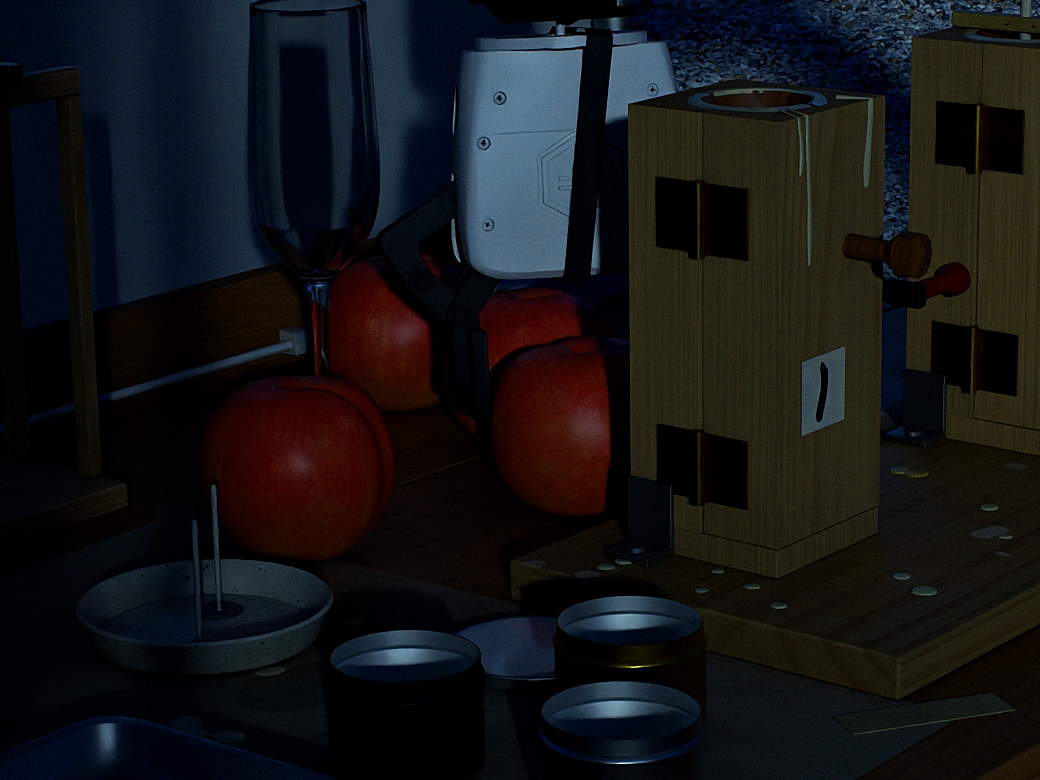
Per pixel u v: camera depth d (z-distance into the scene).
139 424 1.447
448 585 1.208
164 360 1.488
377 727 0.996
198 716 1.072
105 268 1.593
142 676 1.113
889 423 1.360
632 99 1.265
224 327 1.518
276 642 1.110
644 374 1.173
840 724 1.054
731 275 1.134
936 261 1.317
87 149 1.564
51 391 1.432
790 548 1.156
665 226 1.148
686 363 1.158
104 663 1.127
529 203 1.261
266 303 1.539
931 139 1.305
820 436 1.160
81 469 1.321
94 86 1.559
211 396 1.495
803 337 1.139
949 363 1.323
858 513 1.191
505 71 1.254
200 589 1.121
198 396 1.495
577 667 1.031
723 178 1.127
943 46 1.291
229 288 1.516
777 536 1.147
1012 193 1.284
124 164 1.585
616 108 1.263
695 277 1.146
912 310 1.331
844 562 1.171
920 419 1.338
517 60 1.254
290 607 1.172
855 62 7.340
